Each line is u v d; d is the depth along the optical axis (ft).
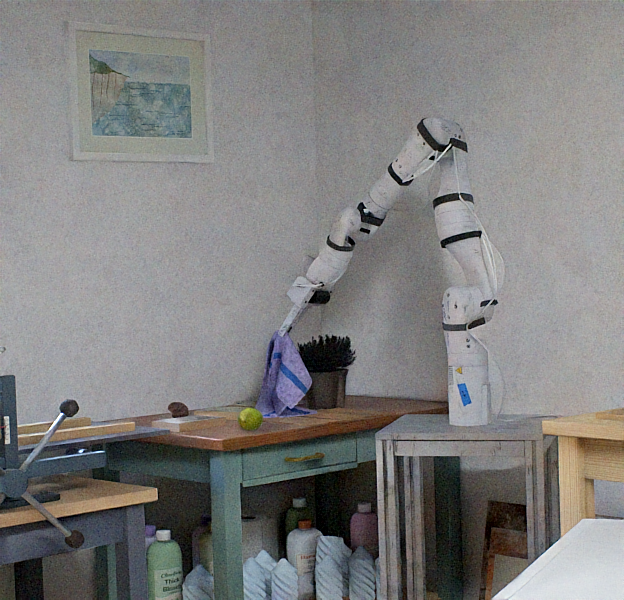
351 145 14.635
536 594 7.237
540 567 7.812
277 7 14.595
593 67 12.662
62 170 12.983
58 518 11.120
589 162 12.748
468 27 13.550
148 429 12.074
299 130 14.822
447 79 13.755
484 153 13.514
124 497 11.352
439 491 13.743
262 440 12.044
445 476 13.682
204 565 13.375
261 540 13.859
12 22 12.625
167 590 13.016
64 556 13.083
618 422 10.053
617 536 8.542
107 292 13.325
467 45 13.571
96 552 13.113
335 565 13.315
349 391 14.867
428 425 11.874
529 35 13.094
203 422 12.471
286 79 14.693
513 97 13.253
